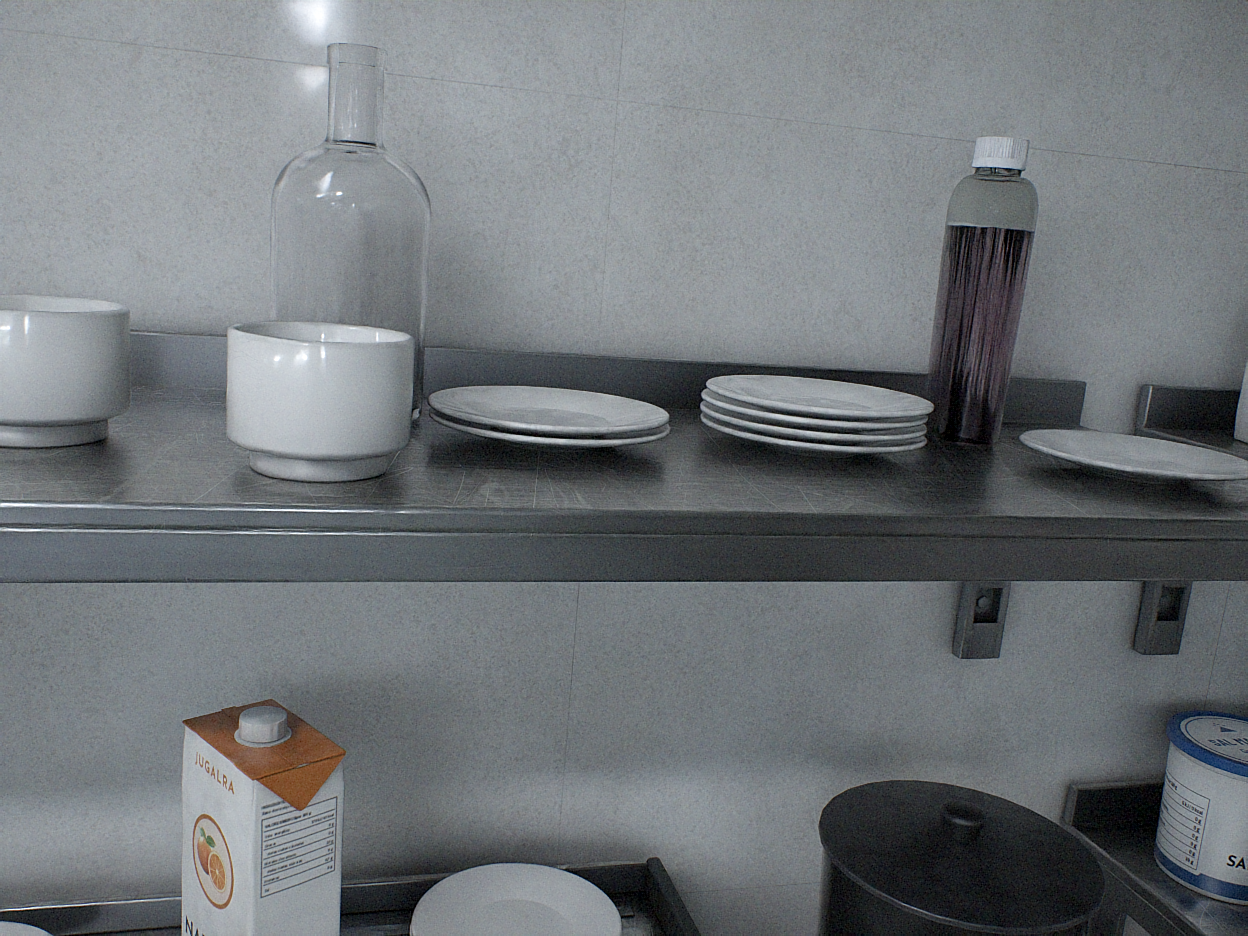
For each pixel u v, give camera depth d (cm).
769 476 62.6
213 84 72.7
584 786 90.9
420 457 59.9
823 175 84.5
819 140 83.8
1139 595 100.7
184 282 74.9
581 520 52.1
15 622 77.0
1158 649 100.1
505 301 80.5
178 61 71.9
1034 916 68.9
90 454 54.4
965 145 86.8
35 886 81.4
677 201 82.1
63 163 71.5
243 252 75.4
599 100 79.1
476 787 88.5
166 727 81.2
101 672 79.2
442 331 79.9
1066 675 100.7
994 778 101.2
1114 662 101.7
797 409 64.8
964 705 98.6
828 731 95.6
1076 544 59.4
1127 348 94.6
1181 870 93.7
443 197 77.9
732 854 96.0
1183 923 89.1
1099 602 99.8
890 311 88.4
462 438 65.8
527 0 76.4
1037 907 69.7
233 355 51.9
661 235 82.3
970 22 84.7
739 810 95.2
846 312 87.4
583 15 77.5
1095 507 61.8
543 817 90.6
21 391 53.0
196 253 74.7
